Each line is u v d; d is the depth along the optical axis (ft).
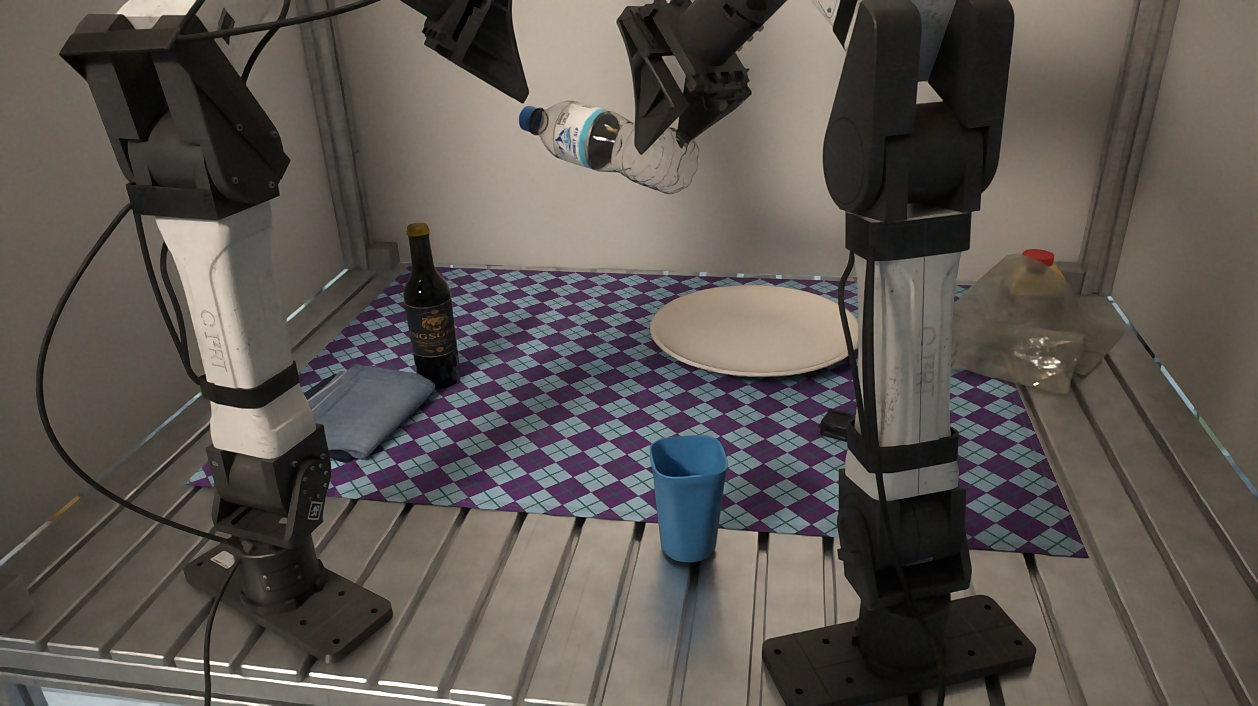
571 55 4.237
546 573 2.616
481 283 4.584
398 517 2.892
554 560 2.666
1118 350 3.719
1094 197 4.092
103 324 3.120
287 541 2.354
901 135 1.791
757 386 3.547
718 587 2.540
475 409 3.461
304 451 2.390
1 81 2.668
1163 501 2.819
